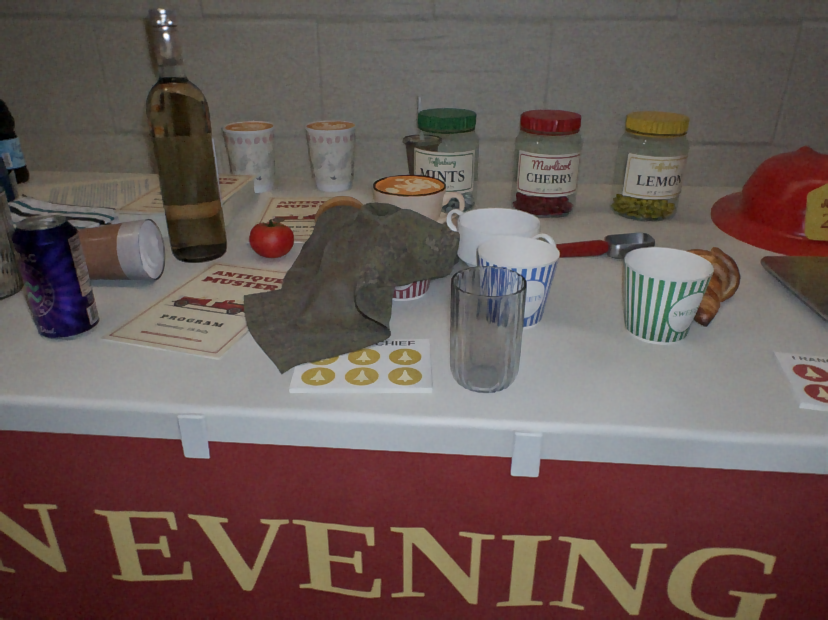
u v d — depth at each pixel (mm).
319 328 691
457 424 551
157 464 590
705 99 1127
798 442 531
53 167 1283
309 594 653
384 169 1230
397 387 584
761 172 956
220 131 1223
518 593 623
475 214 847
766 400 576
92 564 656
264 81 1174
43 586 674
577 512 574
